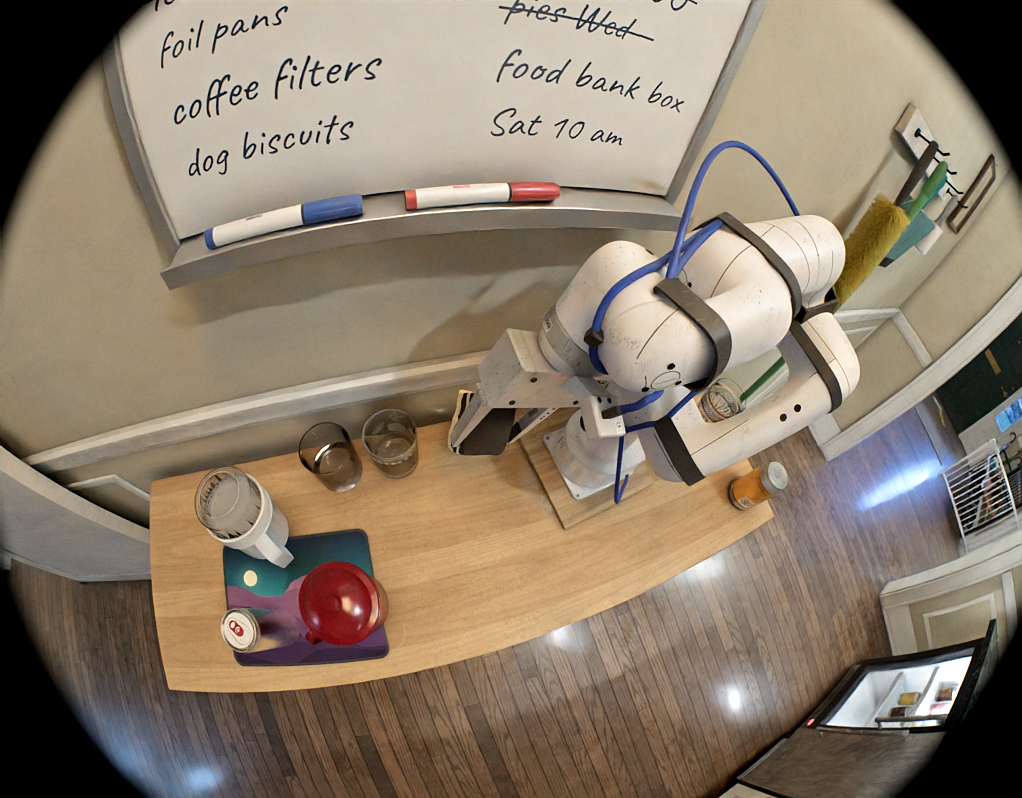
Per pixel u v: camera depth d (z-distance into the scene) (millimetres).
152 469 471
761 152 336
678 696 1051
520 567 544
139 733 487
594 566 562
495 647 473
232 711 734
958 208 506
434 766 818
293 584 456
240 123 167
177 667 321
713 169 353
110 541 497
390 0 136
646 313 239
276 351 392
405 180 271
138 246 199
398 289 389
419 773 792
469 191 270
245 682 354
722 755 902
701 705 1031
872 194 435
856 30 153
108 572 701
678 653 1147
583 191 333
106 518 445
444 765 826
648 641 1164
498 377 332
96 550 523
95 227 154
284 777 651
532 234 383
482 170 286
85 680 471
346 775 727
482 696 989
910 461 1988
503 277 428
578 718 983
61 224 123
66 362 221
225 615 300
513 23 174
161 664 716
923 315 1058
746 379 1136
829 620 1254
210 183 192
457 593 507
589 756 903
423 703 942
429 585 506
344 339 423
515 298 467
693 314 228
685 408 385
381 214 261
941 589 923
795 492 1618
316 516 522
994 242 556
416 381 530
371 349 457
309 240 234
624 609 1222
